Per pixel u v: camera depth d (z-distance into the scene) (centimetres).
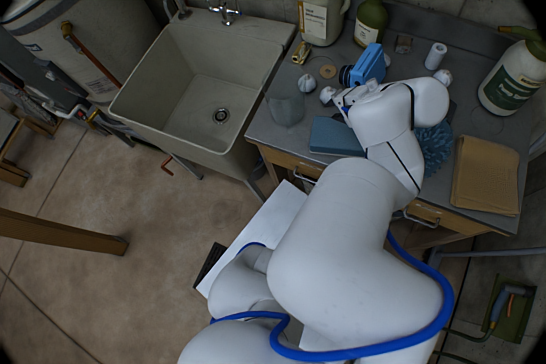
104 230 181.6
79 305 167.1
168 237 172.6
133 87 109.0
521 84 59.3
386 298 18.0
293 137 80.9
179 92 134.4
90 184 195.8
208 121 129.8
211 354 20.9
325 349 70.5
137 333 156.0
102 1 89.1
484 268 123.4
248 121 93.3
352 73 72.1
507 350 82.5
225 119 128.6
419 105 36.4
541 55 50.8
